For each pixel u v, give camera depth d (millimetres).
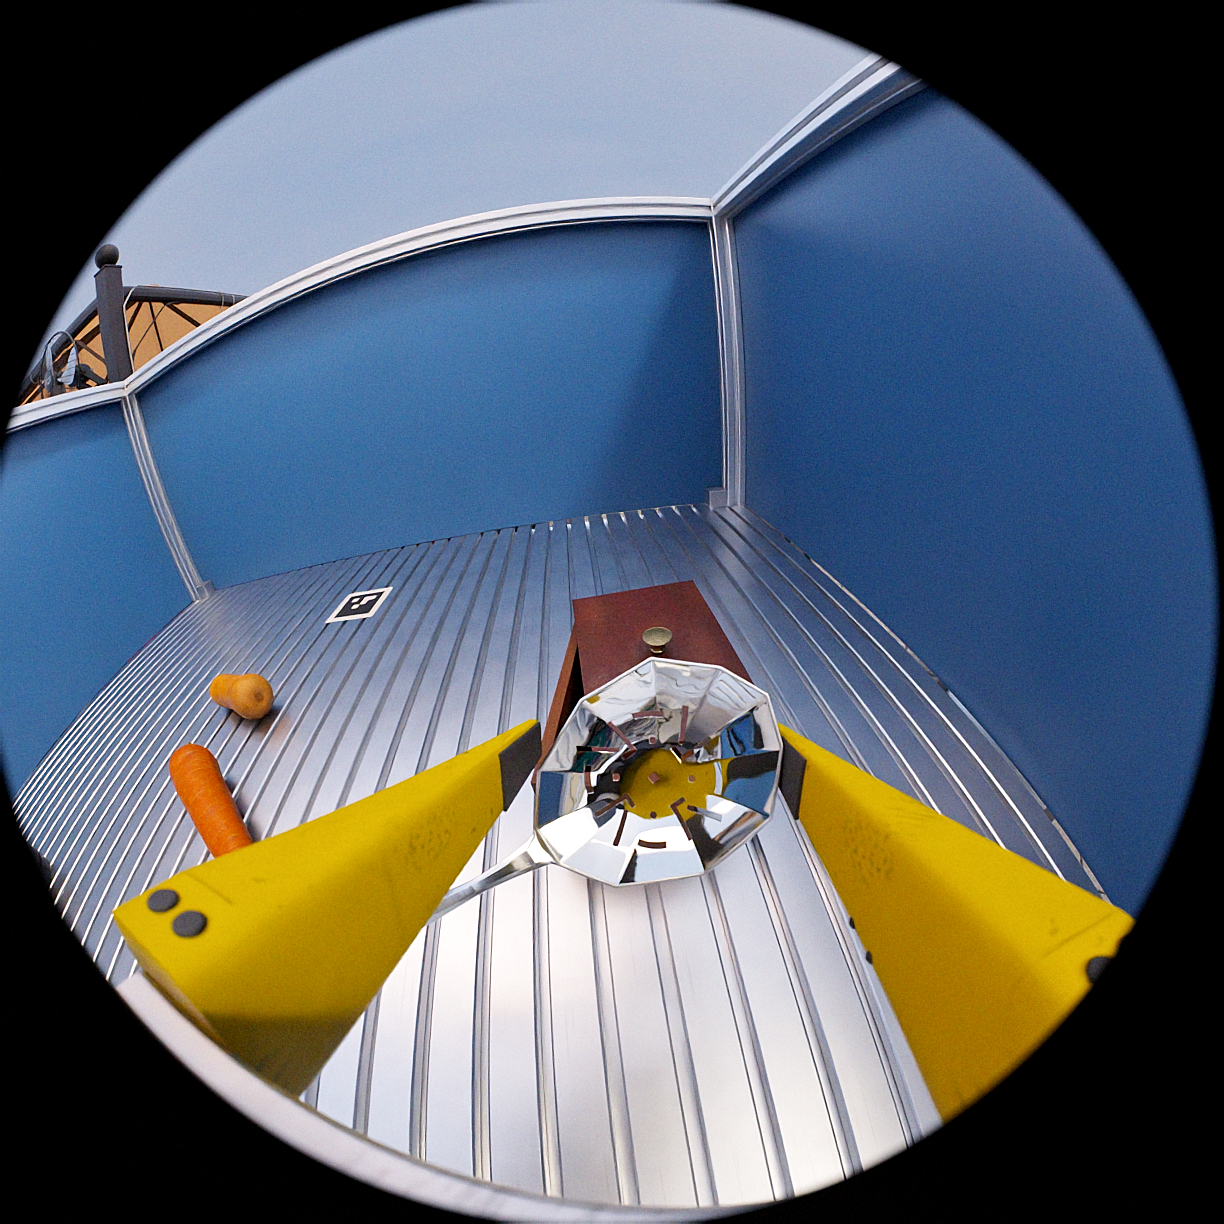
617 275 615
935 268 219
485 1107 119
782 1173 69
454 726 383
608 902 229
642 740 133
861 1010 136
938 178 157
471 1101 117
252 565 827
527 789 315
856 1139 70
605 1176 79
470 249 561
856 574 486
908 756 281
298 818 287
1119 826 118
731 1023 151
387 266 552
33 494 303
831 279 367
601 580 609
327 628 580
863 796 63
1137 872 90
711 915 221
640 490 844
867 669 384
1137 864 92
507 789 102
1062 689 191
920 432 319
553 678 432
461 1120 105
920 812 52
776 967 174
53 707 343
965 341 225
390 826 56
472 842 81
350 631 563
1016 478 218
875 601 451
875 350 345
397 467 766
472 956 198
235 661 524
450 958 196
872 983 148
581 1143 97
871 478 418
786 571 575
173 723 395
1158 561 104
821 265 373
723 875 235
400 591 675
